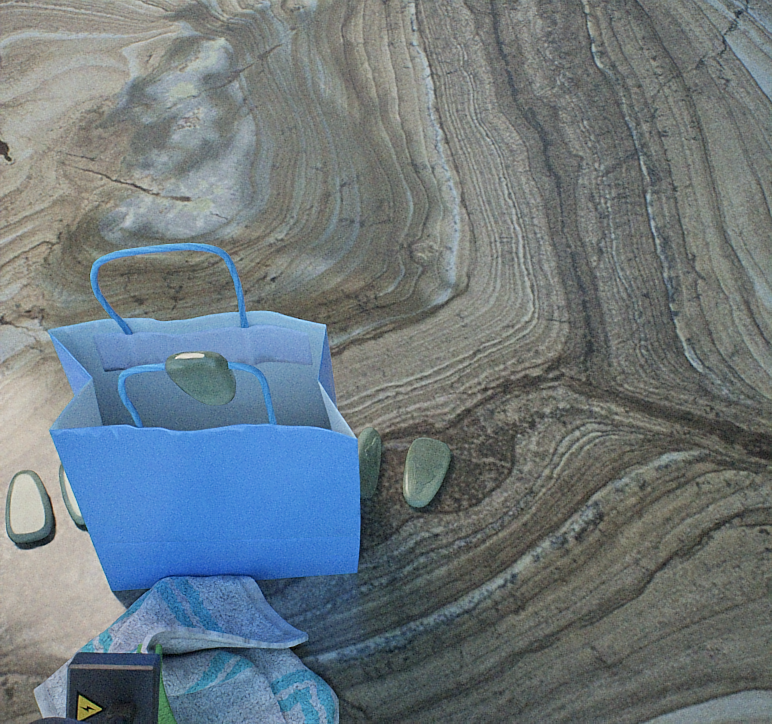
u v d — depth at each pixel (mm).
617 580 828
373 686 781
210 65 1097
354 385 909
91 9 1134
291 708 753
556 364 926
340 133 1055
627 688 786
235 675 755
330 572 819
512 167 1039
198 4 1143
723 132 1070
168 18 1130
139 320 677
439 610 812
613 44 1130
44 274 959
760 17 1158
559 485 868
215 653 753
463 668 790
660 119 1077
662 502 862
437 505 855
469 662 792
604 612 814
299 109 1069
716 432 896
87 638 793
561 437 890
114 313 664
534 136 1060
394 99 1080
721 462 882
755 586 829
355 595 816
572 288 967
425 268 974
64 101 1066
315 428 641
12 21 1122
